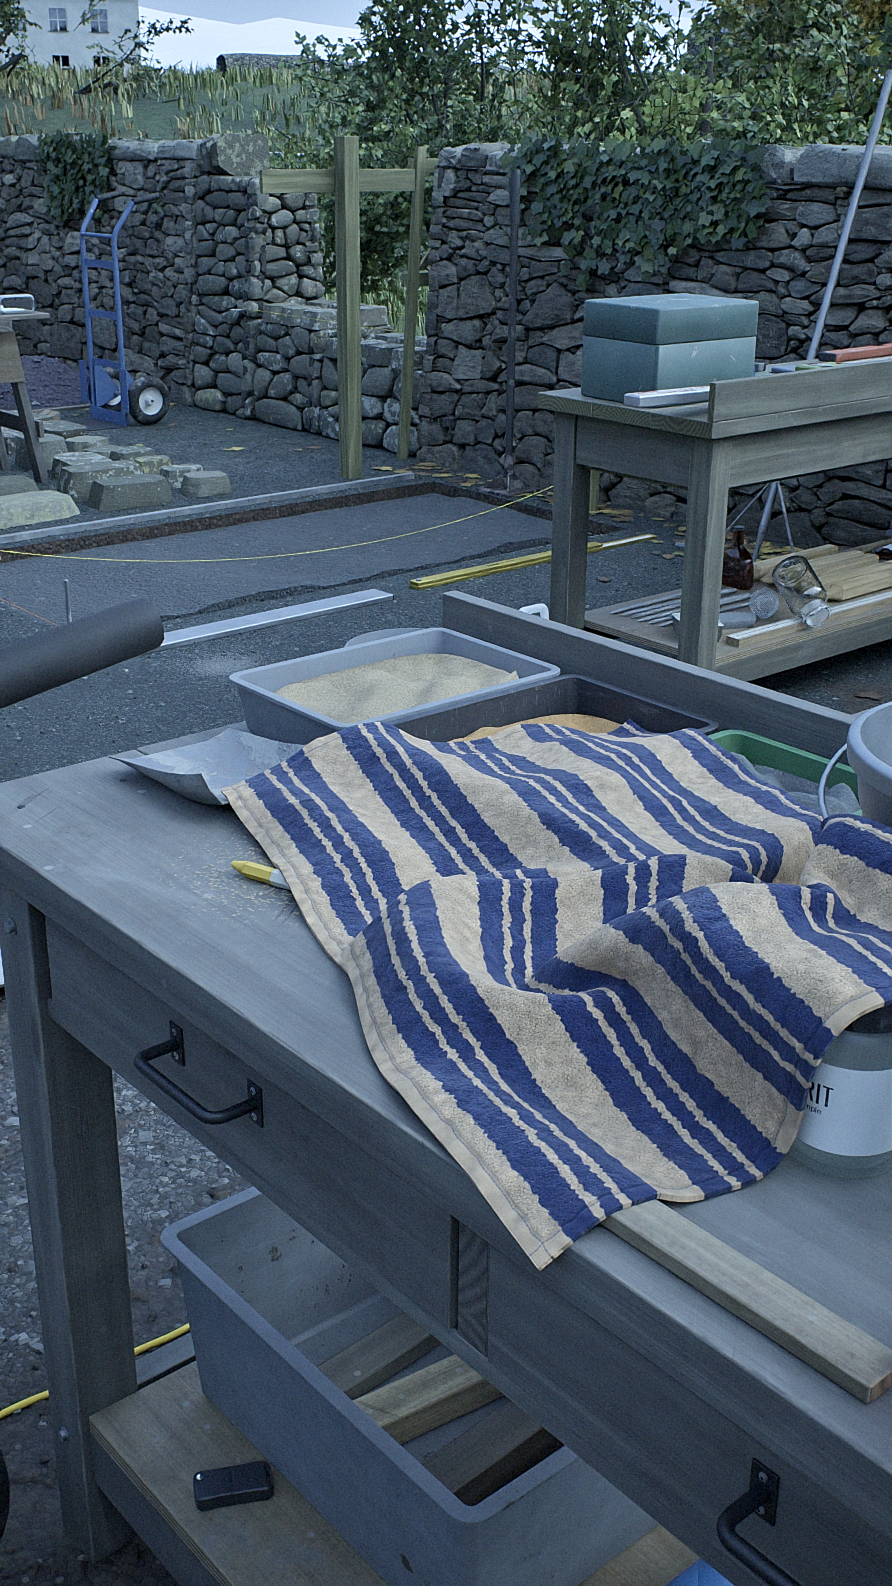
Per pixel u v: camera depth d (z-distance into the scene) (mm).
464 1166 929
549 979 1062
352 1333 1758
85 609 5348
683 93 9057
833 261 5714
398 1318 1742
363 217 9425
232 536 6292
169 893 1274
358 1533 1467
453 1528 1311
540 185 6662
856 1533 806
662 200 6197
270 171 6559
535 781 1326
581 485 4233
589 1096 991
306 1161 1153
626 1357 917
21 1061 1524
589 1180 899
